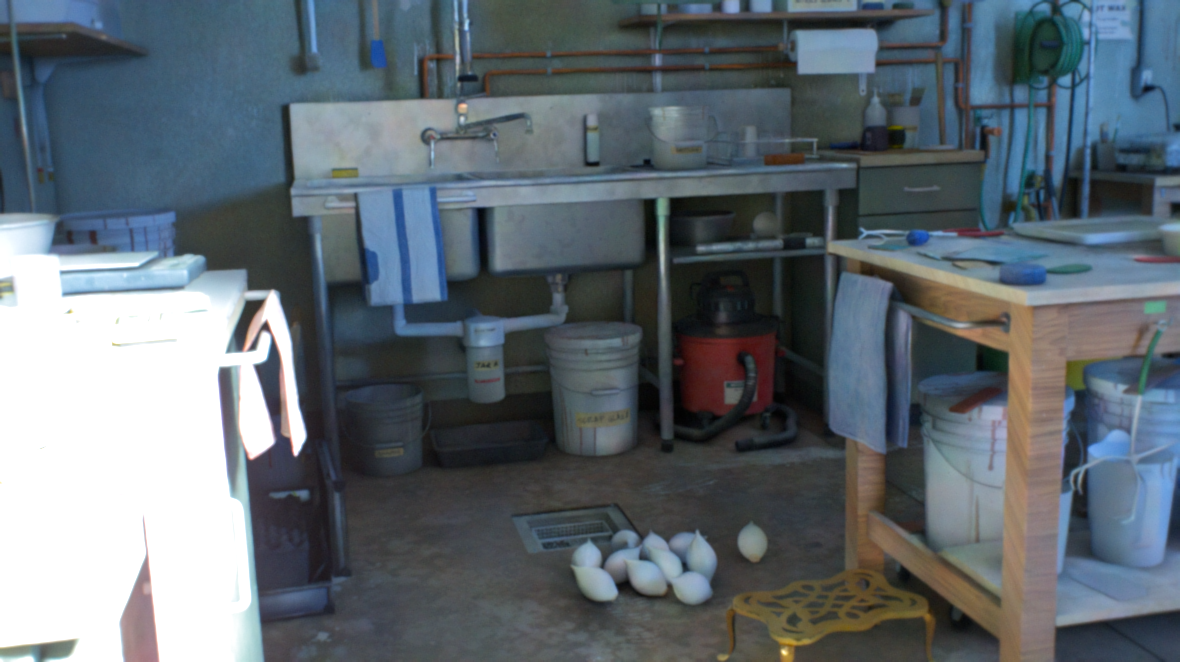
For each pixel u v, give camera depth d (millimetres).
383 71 3873
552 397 4189
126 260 1614
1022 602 1967
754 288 4287
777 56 4155
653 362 4165
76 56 3554
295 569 2580
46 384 1045
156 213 3255
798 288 4244
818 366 3922
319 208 3344
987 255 2207
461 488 3463
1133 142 4201
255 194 3853
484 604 2650
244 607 1296
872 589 2351
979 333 2077
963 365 3891
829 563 2816
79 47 3160
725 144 4123
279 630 2552
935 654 2342
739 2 4092
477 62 3934
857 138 4273
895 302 2187
